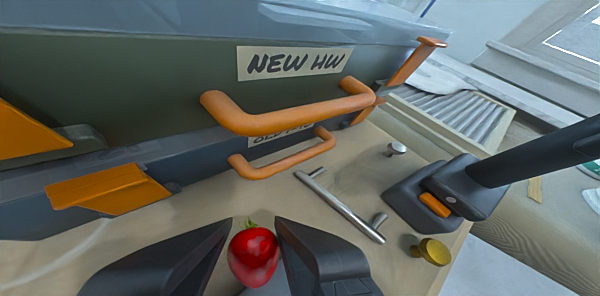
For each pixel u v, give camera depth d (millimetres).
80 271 121
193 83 88
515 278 247
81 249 128
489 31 785
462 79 684
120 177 97
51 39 53
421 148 406
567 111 698
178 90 87
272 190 196
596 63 653
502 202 348
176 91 87
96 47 59
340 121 271
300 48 104
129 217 148
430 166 235
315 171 215
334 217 193
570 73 672
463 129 441
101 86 70
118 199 112
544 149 144
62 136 68
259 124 91
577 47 663
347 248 69
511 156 161
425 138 419
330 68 136
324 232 89
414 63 182
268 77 111
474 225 392
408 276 172
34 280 114
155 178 136
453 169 189
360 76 172
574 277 319
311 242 75
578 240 316
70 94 67
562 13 643
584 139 123
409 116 431
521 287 240
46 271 117
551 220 334
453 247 205
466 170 191
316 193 208
